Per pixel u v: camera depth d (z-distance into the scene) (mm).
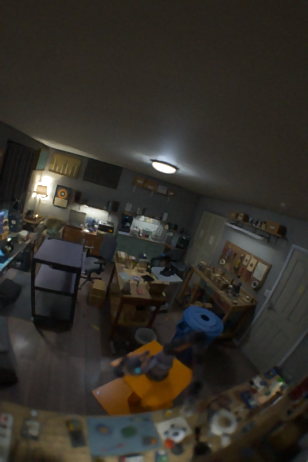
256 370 1727
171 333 2426
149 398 790
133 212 4609
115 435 436
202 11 166
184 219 5079
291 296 1817
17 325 1533
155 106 681
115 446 365
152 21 223
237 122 571
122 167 4271
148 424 547
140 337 2009
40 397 844
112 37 293
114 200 4366
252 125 541
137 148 1666
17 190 2561
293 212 1790
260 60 237
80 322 2091
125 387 1299
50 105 892
